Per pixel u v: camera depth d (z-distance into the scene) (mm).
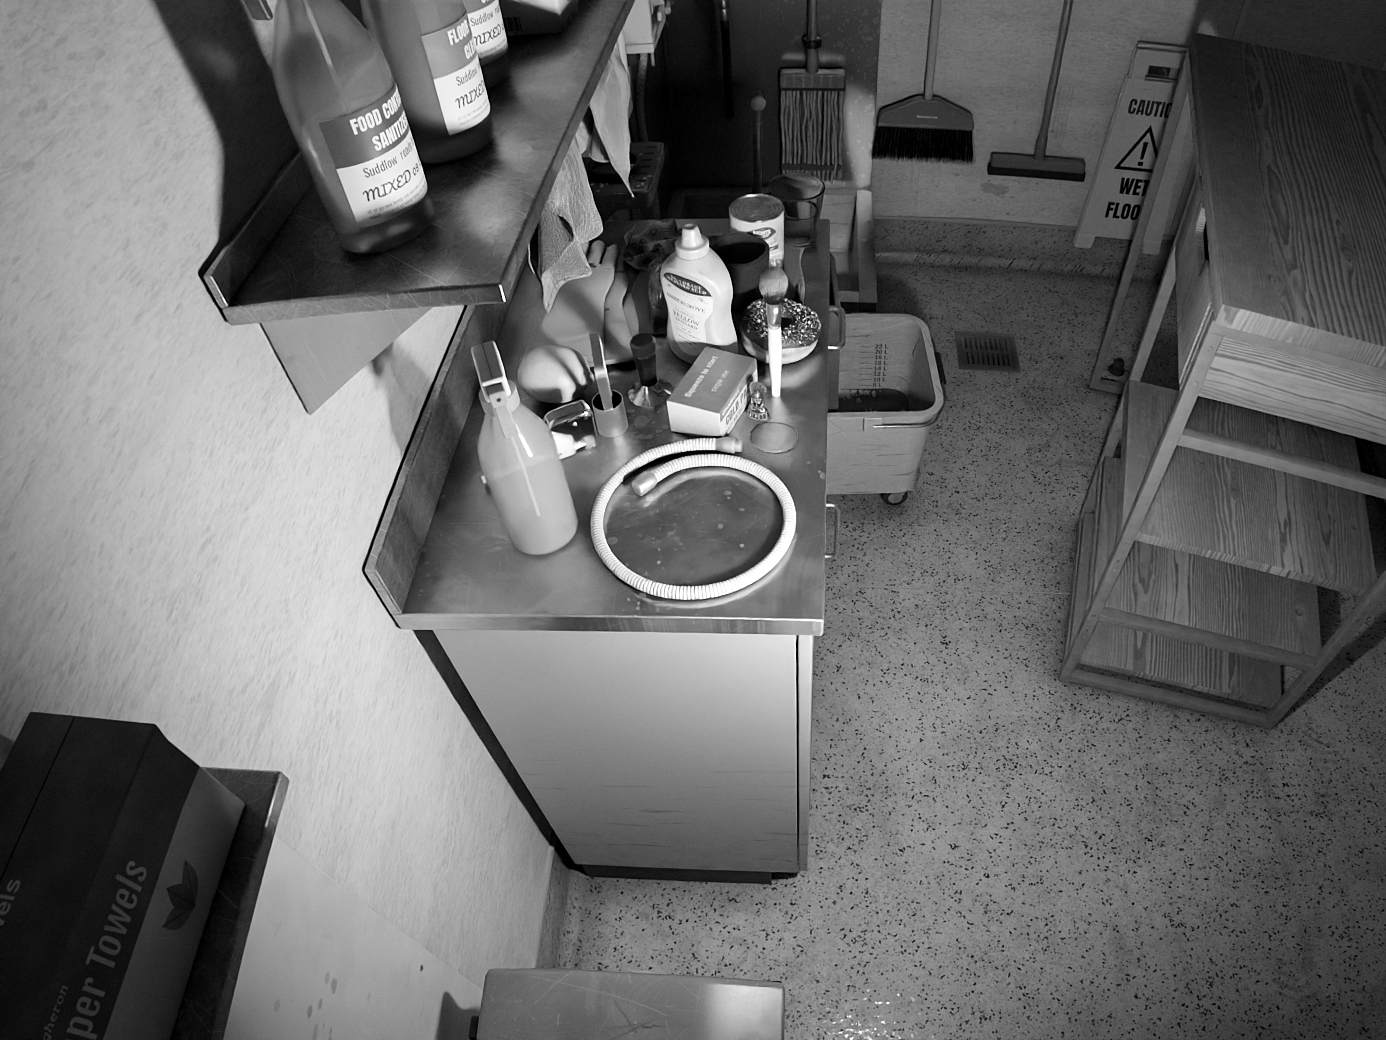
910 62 2172
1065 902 1710
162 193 531
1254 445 1300
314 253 636
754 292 1162
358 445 859
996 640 2007
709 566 975
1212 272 1163
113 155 484
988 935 1681
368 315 662
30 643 458
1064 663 1918
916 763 1860
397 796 988
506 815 1372
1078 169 2351
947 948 1671
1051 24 2051
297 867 766
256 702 706
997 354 2499
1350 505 1589
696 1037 991
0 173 409
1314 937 1658
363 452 871
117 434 519
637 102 1715
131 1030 411
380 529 908
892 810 1810
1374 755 1854
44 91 430
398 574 936
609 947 1677
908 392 2160
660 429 1082
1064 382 2436
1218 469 1628
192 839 463
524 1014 1006
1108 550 1808
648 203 1469
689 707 1127
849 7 2046
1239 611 1733
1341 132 1369
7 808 402
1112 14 2013
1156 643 1924
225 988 460
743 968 1657
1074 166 2344
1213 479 1614
